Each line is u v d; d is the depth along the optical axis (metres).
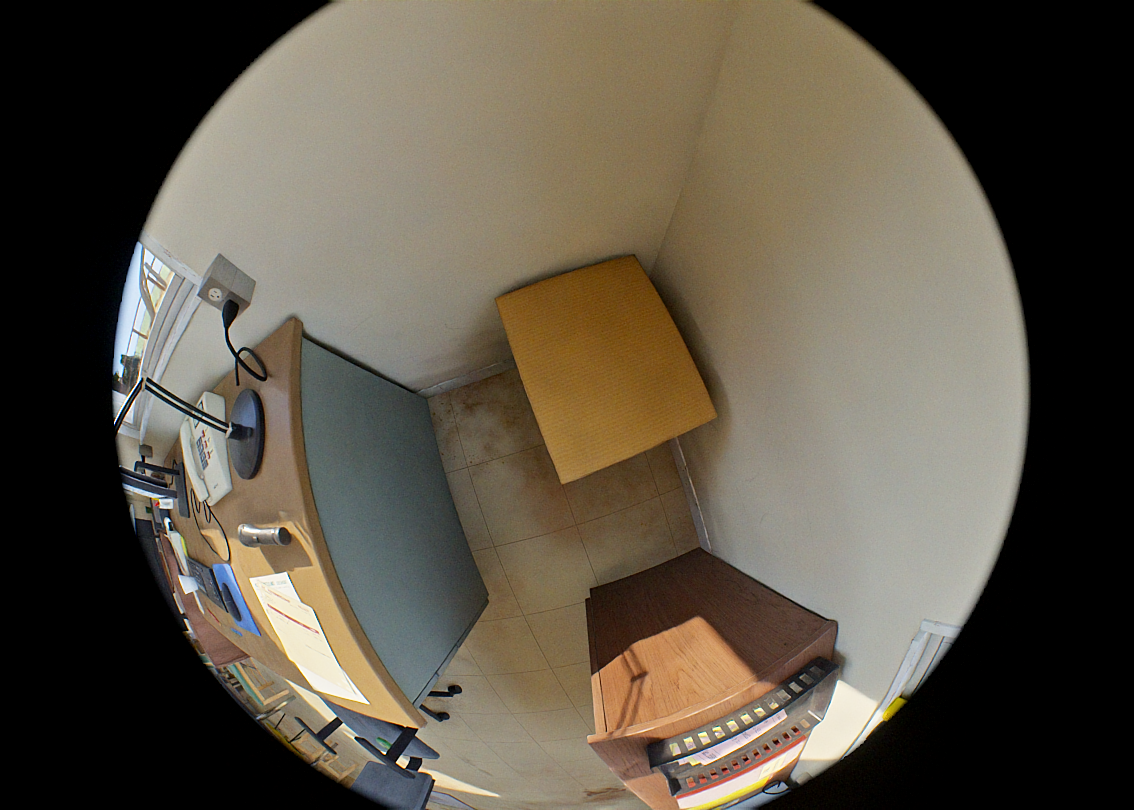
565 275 0.604
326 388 0.441
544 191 0.395
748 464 0.550
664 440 0.527
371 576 0.373
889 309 0.164
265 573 0.243
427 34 0.093
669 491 0.996
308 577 0.254
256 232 0.190
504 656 0.836
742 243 0.371
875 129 0.067
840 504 0.286
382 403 0.654
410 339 0.665
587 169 0.371
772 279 0.341
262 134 0.079
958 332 0.077
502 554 0.948
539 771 0.566
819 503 0.336
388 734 0.318
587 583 0.922
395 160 0.242
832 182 0.166
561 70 0.193
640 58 0.180
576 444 0.527
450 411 1.066
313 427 0.377
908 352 0.151
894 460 0.185
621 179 0.406
